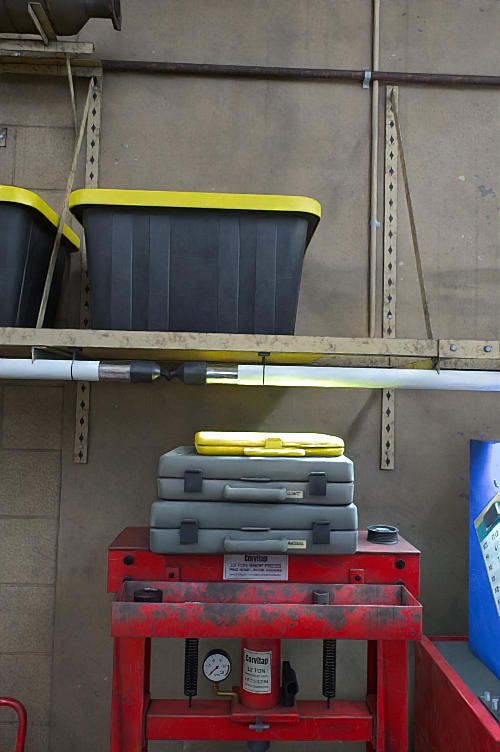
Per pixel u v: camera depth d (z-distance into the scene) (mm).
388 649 1264
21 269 1346
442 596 1725
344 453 1737
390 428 1739
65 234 1535
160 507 1155
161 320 1322
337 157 1783
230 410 1732
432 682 1443
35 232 1393
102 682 1680
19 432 1723
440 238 1781
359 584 1213
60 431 1727
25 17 1530
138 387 1727
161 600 1130
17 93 1775
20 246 1331
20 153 1766
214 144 1772
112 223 1308
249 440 1219
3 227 1304
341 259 1767
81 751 1668
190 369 1289
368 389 1750
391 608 1086
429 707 1460
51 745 1666
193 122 1773
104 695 1678
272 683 1262
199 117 1775
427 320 1384
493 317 1774
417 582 1229
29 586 1703
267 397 1738
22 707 1484
